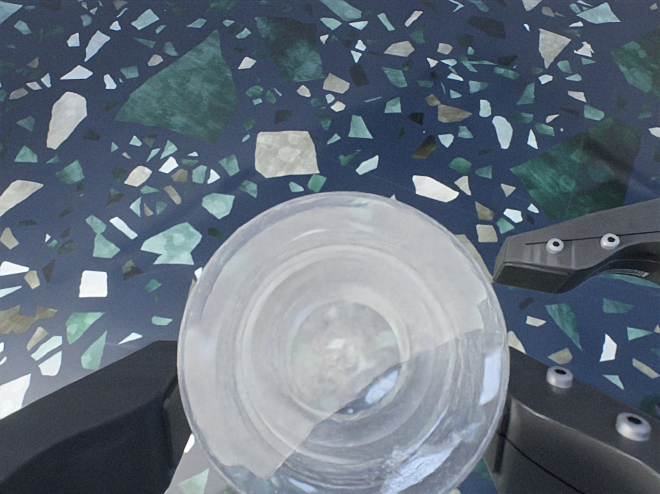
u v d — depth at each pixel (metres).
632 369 0.263
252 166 0.329
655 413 0.253
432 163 0.328
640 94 0.352
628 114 0.344
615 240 0.125
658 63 0.366
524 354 0.090
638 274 0.142
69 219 0.312
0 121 0.350
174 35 0.389
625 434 0.065
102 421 0.066
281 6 0.403
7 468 0.057
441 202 0.314
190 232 0.306
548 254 0.129
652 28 0.383
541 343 0.271
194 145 0.338
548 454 0.070
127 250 0.301
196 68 0.372
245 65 0.373
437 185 0.320
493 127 0.341
